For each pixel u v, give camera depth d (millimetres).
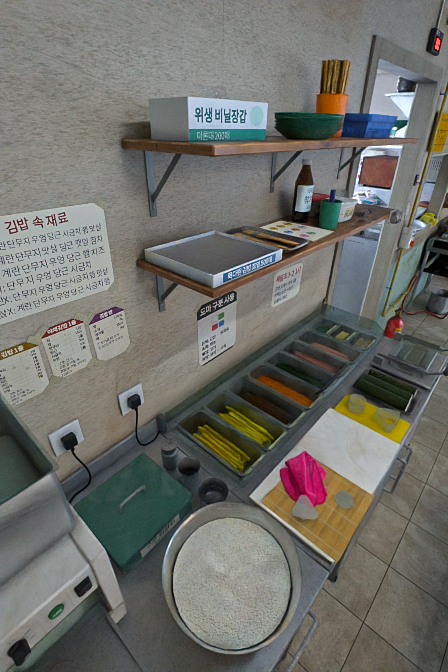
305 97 1163
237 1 825
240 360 1498
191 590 731
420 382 1425
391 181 2434
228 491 966
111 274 850
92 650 627
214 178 990
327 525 911
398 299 3355
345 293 3090
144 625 736
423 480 2007
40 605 519
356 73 1347
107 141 722
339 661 1308
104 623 664
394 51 1485
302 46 1058
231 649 700
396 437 1189
